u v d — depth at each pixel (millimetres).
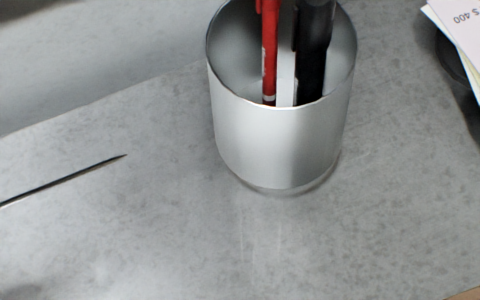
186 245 490
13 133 523
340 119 461
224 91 426
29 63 509
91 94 565
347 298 476
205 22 551
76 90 554
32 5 467
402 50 547
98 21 503
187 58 578
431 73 539
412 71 540
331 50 483
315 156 476
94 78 551
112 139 521
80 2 482
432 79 537
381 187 505
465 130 521
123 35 525
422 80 537
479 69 516
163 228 495
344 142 519
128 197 504
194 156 515
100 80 556
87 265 486
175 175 510
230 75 508
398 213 498
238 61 503
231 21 462
